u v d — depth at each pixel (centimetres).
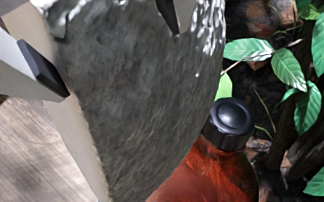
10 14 20.8
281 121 128.4
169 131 24.1
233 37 168.8
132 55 19.1
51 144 59.8
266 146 146.6
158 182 27.9
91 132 19.9
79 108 18.9
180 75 22.4
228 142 37.9
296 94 119.4
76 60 17.2
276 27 171.8
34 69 15.2
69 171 58.2
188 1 15.7
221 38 27.0
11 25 22.7
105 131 20.2
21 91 15.3
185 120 25.1
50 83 16.2
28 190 56.2
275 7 177.7
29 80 14.8
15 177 56.8
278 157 137.6
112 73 18.7
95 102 18.9
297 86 92.9
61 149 59.6
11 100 62.2
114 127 20.4
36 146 59.3
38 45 18.9
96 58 17.7
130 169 23.4
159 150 24.2
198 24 22.5
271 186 141.7
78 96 18.2
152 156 24.1
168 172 28.1
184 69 22.5
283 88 157.6
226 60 163.6
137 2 18.0
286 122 127.1
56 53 16.8
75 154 29.1
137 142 22.0
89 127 19.6
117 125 20.5
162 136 23.7
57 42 16.5
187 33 21.7
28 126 60.6
